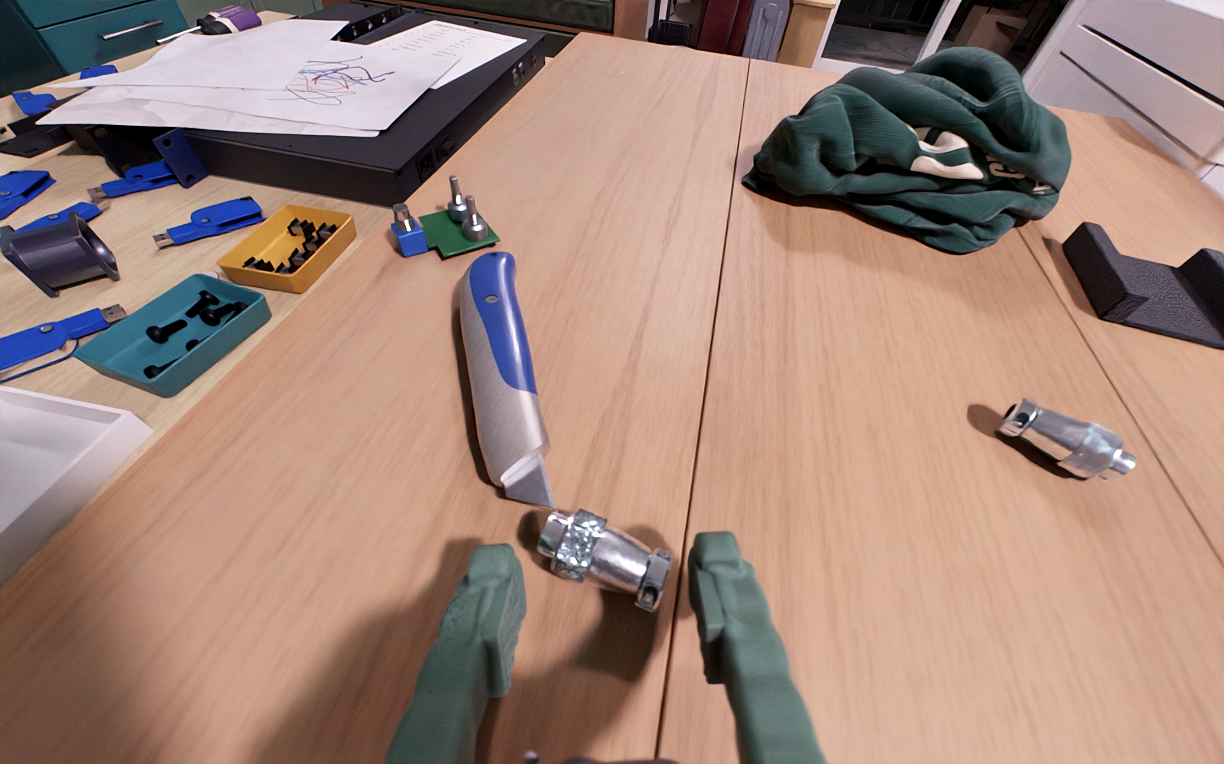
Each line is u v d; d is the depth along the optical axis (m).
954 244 0.374
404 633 0.179
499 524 0.209
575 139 0.463
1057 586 0.210
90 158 0.447
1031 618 0.200
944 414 0.270
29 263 0.307
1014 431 0.250
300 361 0.259
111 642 0.170
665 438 0.245
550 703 0.168
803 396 0.270
